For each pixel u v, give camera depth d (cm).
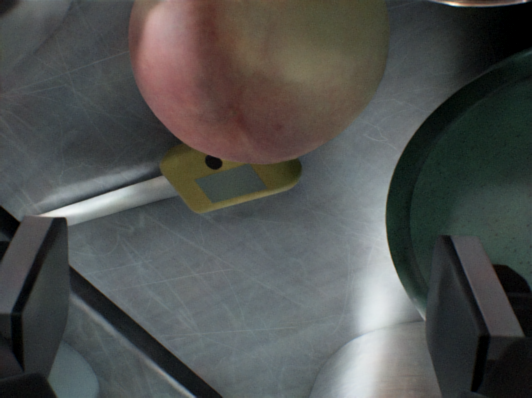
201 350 53.9
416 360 43.9
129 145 45.0
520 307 16.3
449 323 16.6
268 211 44.8
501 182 36.5
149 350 56.9
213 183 42.3
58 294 17.4
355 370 45.9
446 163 34.5
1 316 14.4
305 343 50.3
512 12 34.0
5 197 50.8
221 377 54.9
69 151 46.7
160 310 52.7
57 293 17.3
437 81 37.0
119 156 45.7
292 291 47.9
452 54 36.0
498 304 15.4
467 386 15.1
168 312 52.6
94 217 47.5
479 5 23.8
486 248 37.9
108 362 57.9
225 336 52.2
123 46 41.2
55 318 17.2
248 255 47.3
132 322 56.9
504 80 29.8
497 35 34.8
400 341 45.4
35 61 43.5
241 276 48.5
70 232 50.9
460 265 16.6
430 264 37.0
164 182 44.2
